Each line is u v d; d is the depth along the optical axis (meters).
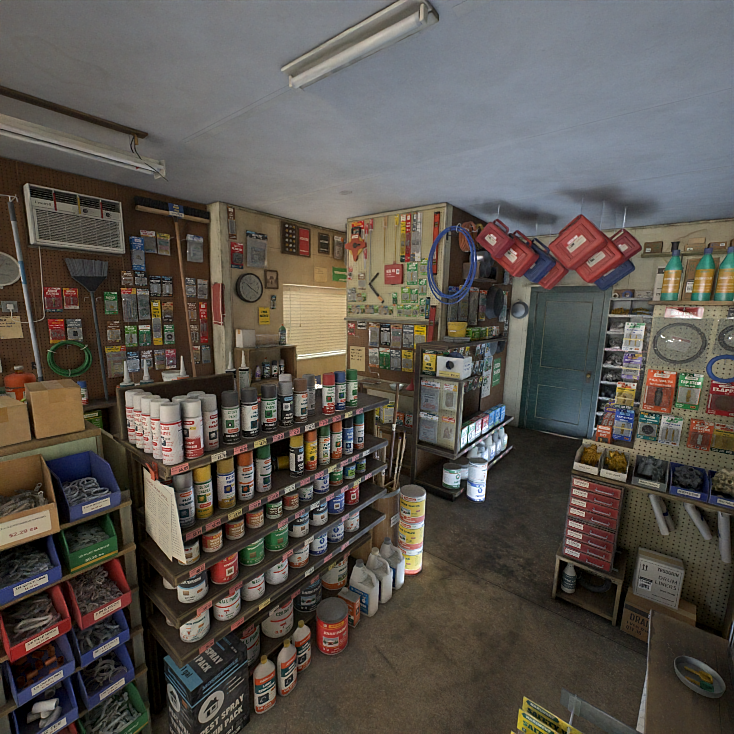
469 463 3.494
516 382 5.660
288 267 4.638
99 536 1.286
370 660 1.909
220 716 1.488
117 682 1.314
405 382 4.229
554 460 4.502
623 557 2.292
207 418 1.373
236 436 1.469
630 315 4.448
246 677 1.572
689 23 1.339
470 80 1.703
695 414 2.083
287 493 1.774
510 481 3.927
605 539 2.134
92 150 2.120
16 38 1.495
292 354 4.559
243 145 2.461
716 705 0.809
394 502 2.530
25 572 1.141
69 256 3.123
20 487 1.233
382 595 2.267
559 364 5.277
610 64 1.571
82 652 1.255
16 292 2.896
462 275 4.156
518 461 4.448
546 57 1.536
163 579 1.497
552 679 1.832
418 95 1.833
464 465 3.656
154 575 1.555
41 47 1.545
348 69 1.644
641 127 2.101
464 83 1.727
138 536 1.491
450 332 3.700
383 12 1.305
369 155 2.578
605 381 4.687
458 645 2.005
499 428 4.265
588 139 2.263
